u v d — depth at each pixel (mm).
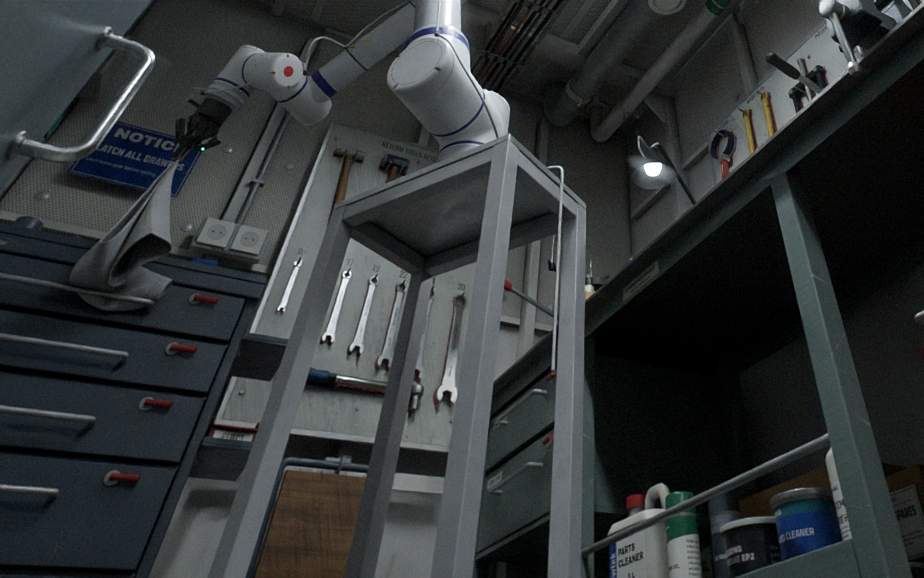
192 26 2581
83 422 1337
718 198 1479
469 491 902
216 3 2705
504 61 2812
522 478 1792
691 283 1731
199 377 1484
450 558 843
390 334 2138
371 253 2299
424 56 1491
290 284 2085
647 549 1365
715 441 1879
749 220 1546
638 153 3272
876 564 883
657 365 2068
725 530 1190
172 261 1601
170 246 1513
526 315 2495
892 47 1194
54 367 1367
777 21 2665
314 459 1826
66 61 453
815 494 1107
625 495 1648
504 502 1827
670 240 1584
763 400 2015
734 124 2521
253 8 2785
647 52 3122
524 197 1477
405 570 1865
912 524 1092
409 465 2035
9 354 1344
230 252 2063
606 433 1726
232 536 1021
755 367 2095
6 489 1197
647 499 1494
